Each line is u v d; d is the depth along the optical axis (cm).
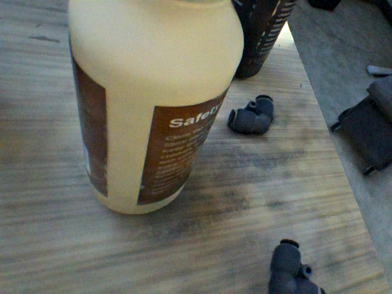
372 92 136.0
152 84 8.4
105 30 7.7
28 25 20.5
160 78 8.3
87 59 8.2
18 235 14.2
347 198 24.3
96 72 8.4
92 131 10.9
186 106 9.5
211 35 8.6
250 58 24.4
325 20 228.0
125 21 7.6
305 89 29.7
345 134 164.5
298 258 17.9
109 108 9.4
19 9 20.8
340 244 21.6
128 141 10.6
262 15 21.1
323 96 174.8
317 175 24.2
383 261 129.1
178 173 14.2
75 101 19.0
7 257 13.6
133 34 7.7
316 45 202.5
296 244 18.5
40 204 15.2
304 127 26.6
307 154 25.0
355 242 22.2
